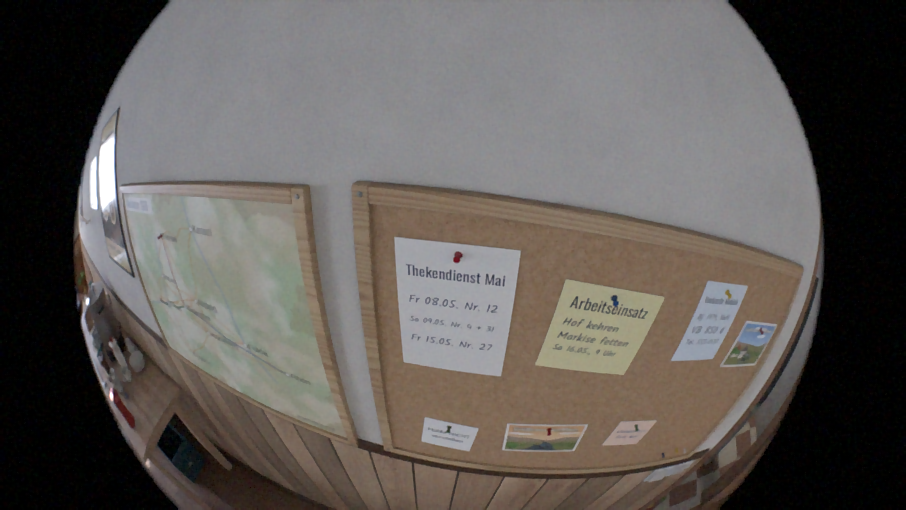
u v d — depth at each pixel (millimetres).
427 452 651
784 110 194
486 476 693
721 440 533
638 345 423
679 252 352
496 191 383
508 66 316
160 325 758
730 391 437
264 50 342
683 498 1120
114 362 874
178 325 695
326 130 385
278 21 320
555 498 732
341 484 951
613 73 292
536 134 345
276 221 447
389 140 379
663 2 221
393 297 463
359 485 906
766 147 254
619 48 276
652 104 296
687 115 287
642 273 376
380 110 364
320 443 783
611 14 257
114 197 575
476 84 332
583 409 503
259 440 954
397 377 540
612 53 281
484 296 432
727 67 229
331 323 530
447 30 308
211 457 1343
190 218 490
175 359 872
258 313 549
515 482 693
